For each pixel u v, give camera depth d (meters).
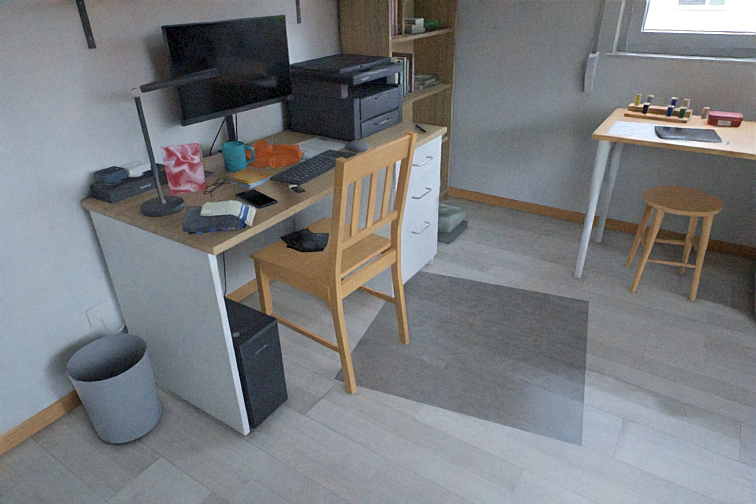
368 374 1.973
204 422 1.776
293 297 2.462
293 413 1.804
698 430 1.698
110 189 1.599
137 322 1.821
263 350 1.663
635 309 2.313
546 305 2.356
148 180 1.701
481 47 3.024
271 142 2.194
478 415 1.777
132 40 1.704
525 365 1.998
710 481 1.527
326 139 2.214
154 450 1.674
